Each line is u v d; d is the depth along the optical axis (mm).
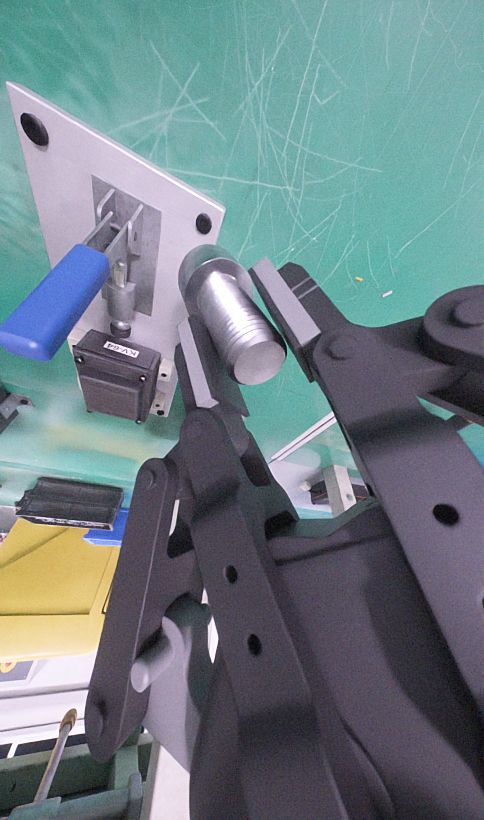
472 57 101
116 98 113
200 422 54
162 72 106
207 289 77
